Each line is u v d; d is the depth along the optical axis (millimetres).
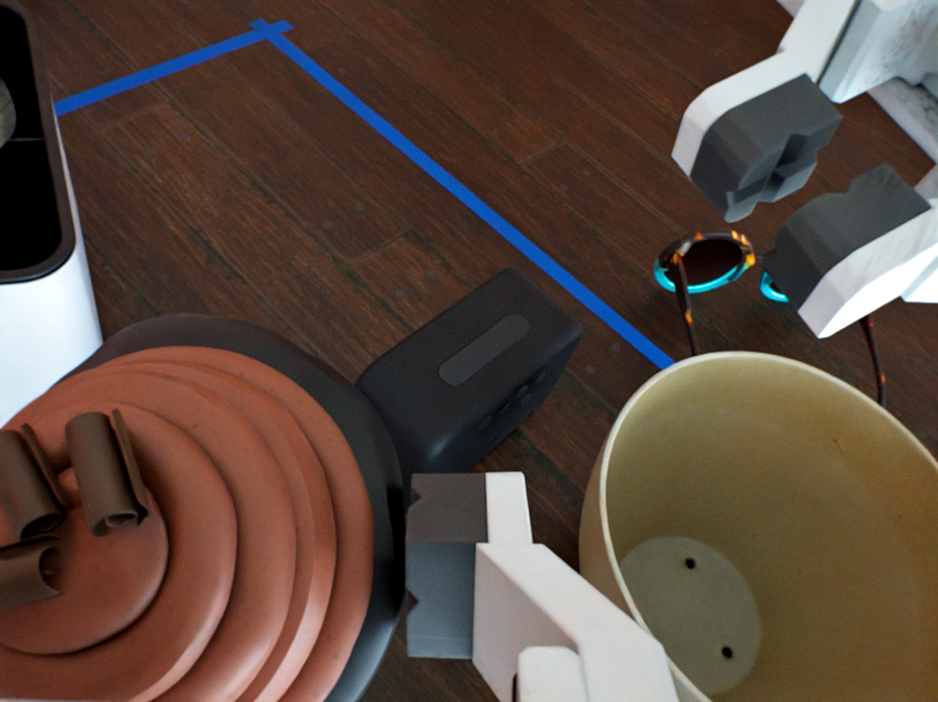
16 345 316
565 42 711
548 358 401
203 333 113
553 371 431
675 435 418
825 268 110
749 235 616
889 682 358
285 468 97
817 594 416
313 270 507
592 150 633
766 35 796
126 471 85
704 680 406
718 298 570
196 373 101
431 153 591
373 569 102
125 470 85
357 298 502
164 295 473
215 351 111
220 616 86
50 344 324
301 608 94
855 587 402
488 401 376
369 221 540
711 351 540
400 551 104
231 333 113
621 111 670
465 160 595
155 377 95
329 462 104
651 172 634
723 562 447
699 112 120
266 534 90
